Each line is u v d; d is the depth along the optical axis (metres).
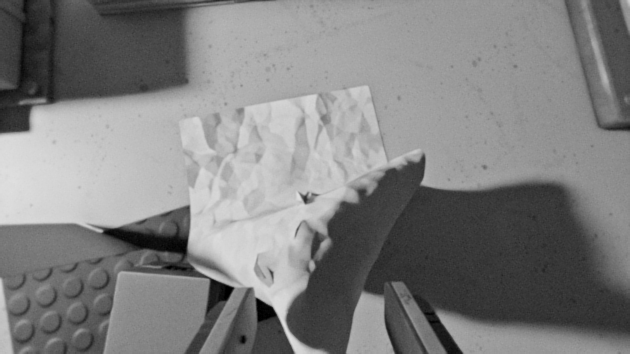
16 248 0.164
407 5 0.294
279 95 0.275
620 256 0.263
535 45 0.293
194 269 0.223
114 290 0.240
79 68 0.271
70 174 0.256
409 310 0.083
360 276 0.140
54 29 0.277
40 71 0.263
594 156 0.277
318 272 0.120
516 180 0.270
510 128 0.278
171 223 0.250
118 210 0.253
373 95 0.278
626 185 0.274
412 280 0.253
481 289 0.254
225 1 0.284
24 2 0.273
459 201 0.265
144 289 0.201
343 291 0.128
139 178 0.258
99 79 0.271
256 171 0.261
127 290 0.200
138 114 0.267
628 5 0.221
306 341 0.106
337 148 0.268
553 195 0.269
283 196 0.251
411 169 0.168
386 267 0.254
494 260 0.258
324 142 0.269
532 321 0.251
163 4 0.279
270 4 0.289
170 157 0.262
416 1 0.295
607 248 0.264
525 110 0.281
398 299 0.089
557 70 0.289
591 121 0.282
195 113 0.269
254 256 0.136
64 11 0.280
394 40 0.288
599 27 0.273
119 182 0.257
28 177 0.254
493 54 0.289
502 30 0.294
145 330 0.197
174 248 0.247
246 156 0.264
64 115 0.264
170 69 0.275
